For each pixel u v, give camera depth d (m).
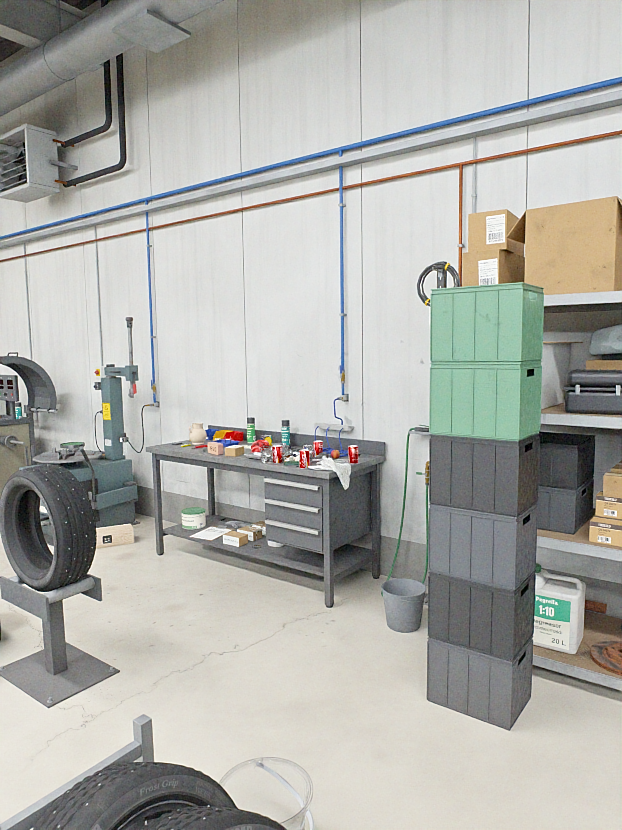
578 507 2.922
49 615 2.796
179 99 5.159
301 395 4.660
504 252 3.058
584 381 2.718
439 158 3.794
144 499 6.009
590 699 2.779
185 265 5.313
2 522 3.072
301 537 3.918
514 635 2.530
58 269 6.553
